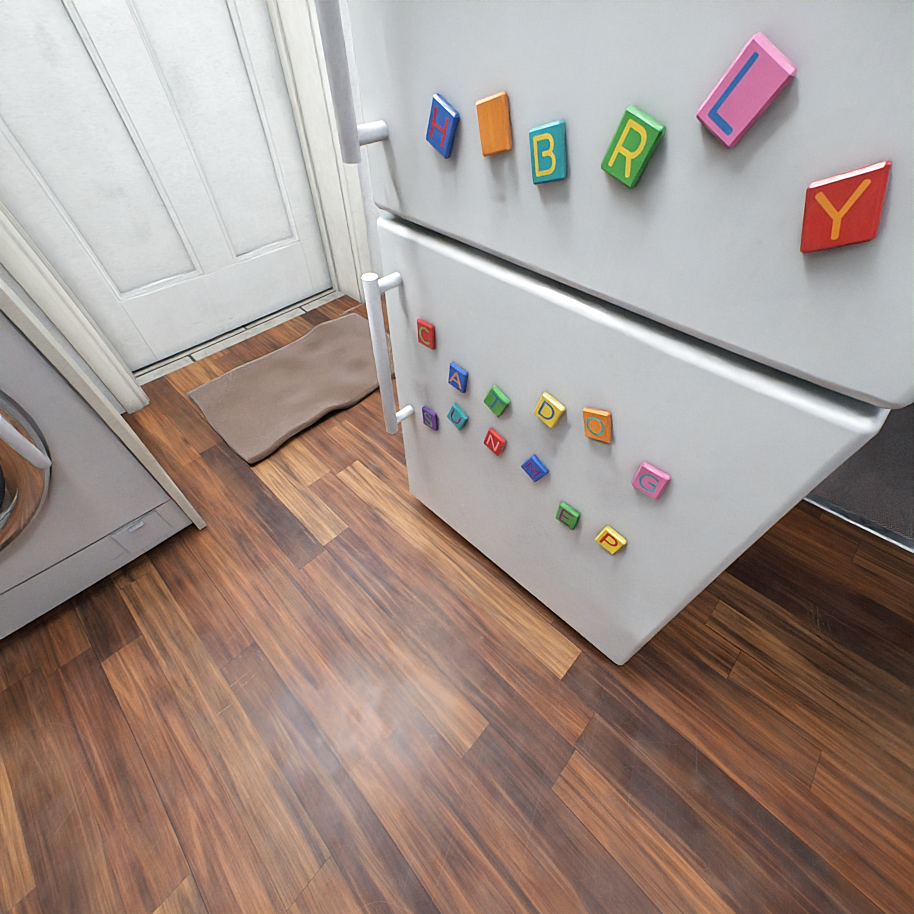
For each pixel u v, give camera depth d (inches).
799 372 13.15
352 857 26.26
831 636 34.95
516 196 16.42
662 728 30.61
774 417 14.31
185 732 30.40
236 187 54.48
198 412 51.85
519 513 29.36
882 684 32.81
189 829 27.18
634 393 17.58
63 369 26.84
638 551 22.85
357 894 25.31
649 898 25.35
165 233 51.73
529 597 36.86
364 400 53.34
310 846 26.58
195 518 39.91
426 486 38.06
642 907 25.13
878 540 40.71
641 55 11.74
